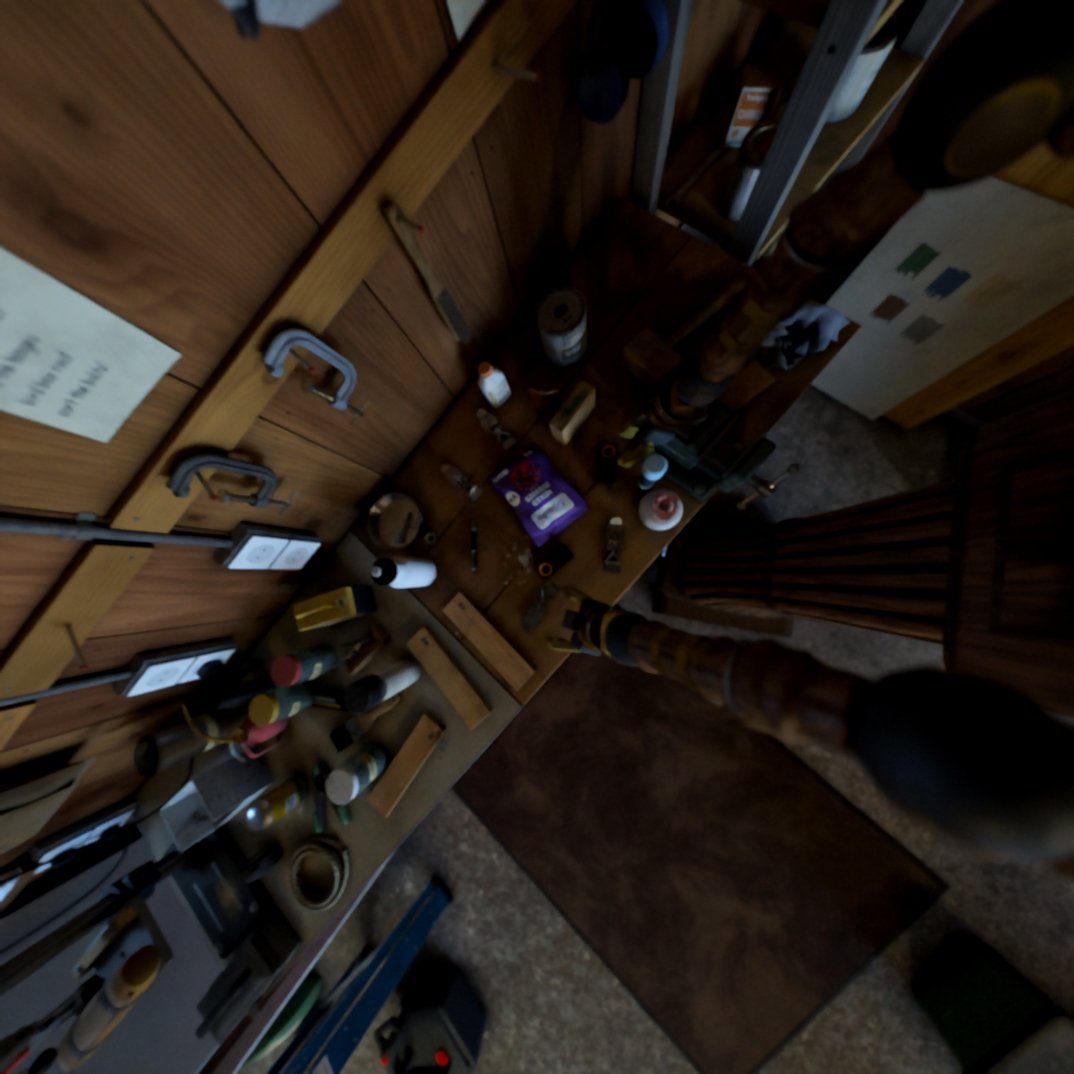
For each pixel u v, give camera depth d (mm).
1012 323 1036
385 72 413
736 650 293
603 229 876
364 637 834
